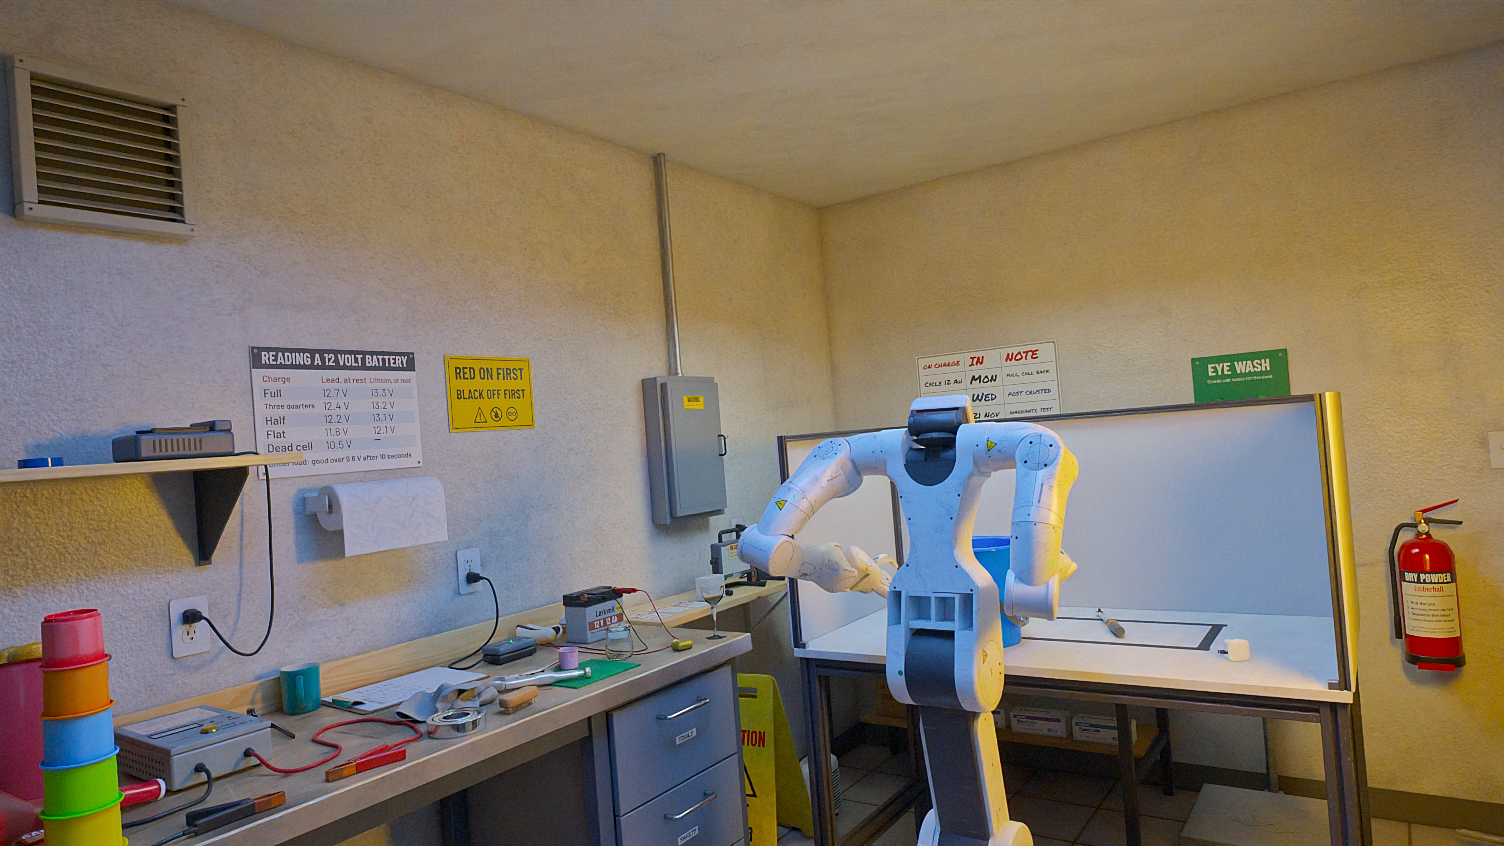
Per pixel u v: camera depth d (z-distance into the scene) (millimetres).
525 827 2179
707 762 2257
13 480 1470
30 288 1706
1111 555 2745
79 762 1257
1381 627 2988
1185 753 3342
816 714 2534
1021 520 1683
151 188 1847
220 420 1778
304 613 2085
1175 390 3322
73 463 1741
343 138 2251
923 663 1819
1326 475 1829
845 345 4100
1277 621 2429
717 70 2522
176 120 1900
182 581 1882
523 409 2650
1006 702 3725
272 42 2122
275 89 2119
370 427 2249
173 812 1423
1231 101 3124
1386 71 2932
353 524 2059
